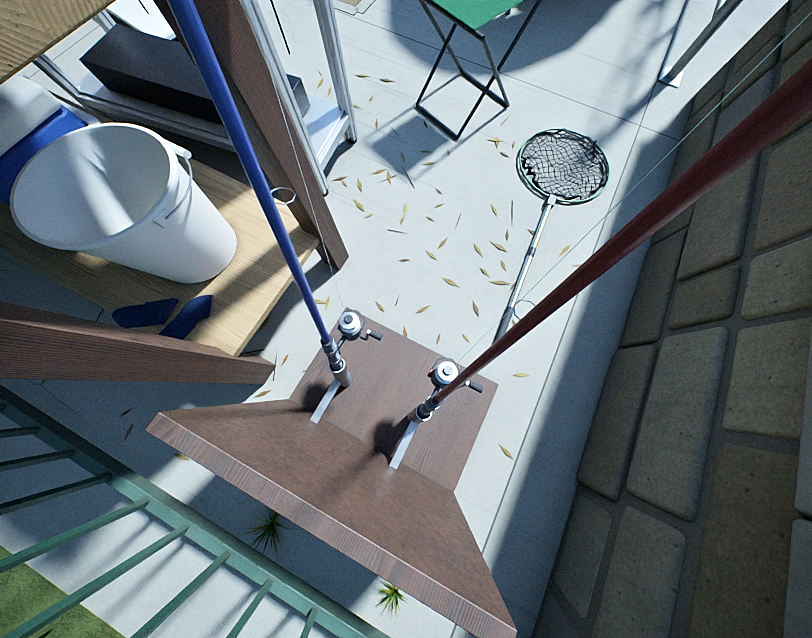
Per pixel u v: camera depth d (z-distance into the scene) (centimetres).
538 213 111.0
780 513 41.6
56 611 40.1
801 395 45.9
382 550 36.3
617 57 138.9
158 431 39.7
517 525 80.1
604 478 73.0
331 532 36.7
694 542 50.3
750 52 105.5
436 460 81.7
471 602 35.1
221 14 33.9
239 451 41.3
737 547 44.2
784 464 43.7
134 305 72.9
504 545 78.6
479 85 129.4
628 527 61.8
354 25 140.6
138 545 76.4
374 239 105.7
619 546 61.6
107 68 93.7
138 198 69.4
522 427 87.7
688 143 114.7
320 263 102.2
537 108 127.4
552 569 77.0
